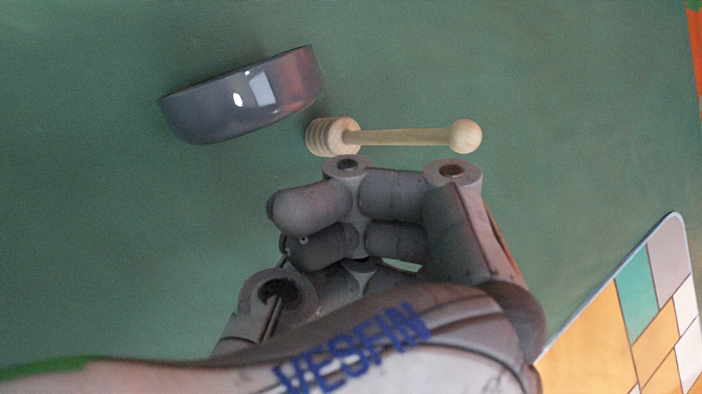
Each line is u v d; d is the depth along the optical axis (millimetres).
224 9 230
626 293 453
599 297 429
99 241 213
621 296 449
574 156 391
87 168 207
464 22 311
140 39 212
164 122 222
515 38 338
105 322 218
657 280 483
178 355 238
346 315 84
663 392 519
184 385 70
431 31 298
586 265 418
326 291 153
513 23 336
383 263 166
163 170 224
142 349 228
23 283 200
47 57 195
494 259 106
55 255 205
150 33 214
